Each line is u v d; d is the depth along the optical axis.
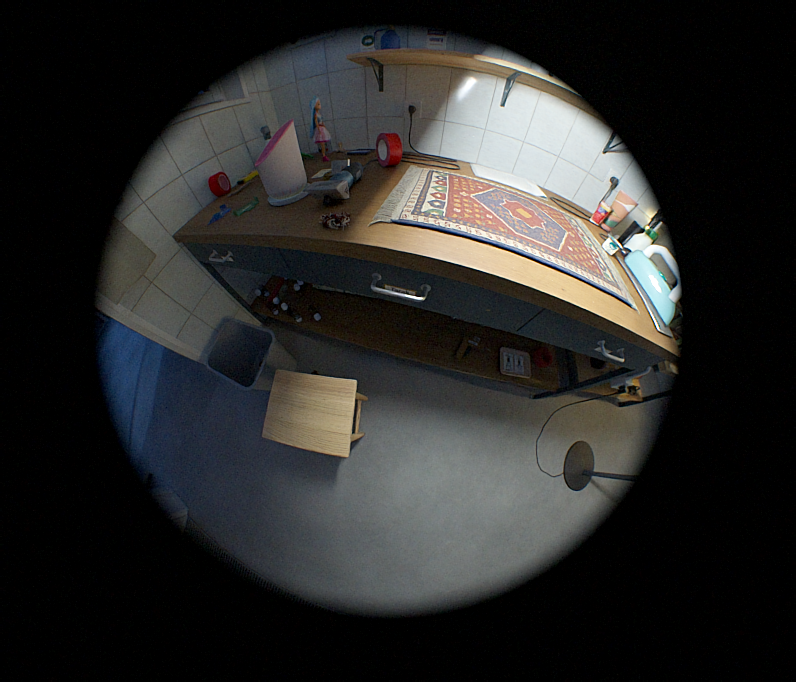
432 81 0.411
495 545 0.487
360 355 1.052
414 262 0.310
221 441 0.739
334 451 0.439
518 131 0.476
